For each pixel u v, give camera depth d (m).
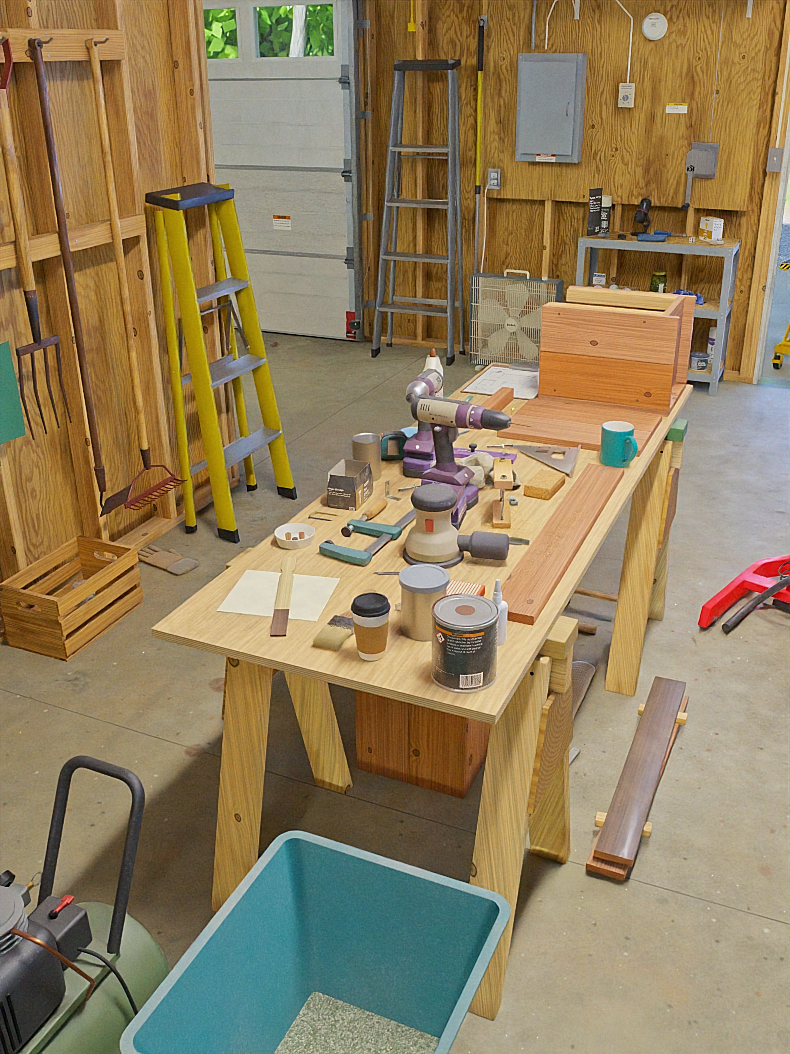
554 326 2.823
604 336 2.774
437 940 1.483
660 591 3.223
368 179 6.129
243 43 6.042
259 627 1.787
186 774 2.619
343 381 5.767
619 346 2.768
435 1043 1.505
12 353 3.169
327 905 1.554
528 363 6.062
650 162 5.402
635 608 2.872
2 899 1.511
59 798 1.731
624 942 2.099
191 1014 1.333
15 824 2.447
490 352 6.013
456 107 5.664
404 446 2.405
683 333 2.956
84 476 3.515
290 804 2.510
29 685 2.998
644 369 2.764
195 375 3.668
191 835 2.411
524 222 5.925
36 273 3.203
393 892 1.498
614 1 5.154
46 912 1.655
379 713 2.521
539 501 2.274
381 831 2.418
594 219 5.443
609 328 2.759
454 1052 1.868
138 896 2.232
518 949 2.088
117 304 3.592
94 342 3.515
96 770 1.706
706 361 5.457
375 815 2.470
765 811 2.458
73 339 3.290
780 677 2.989
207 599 1.881
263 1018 1.478
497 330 6.267
